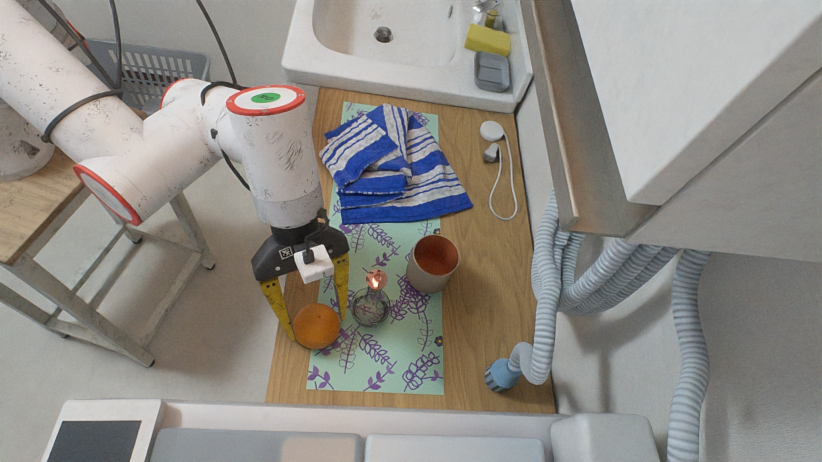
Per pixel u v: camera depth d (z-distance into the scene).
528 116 0.987
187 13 1.642
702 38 0.167
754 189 0.192
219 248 1.604
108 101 0.441
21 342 1.340
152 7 1.622
